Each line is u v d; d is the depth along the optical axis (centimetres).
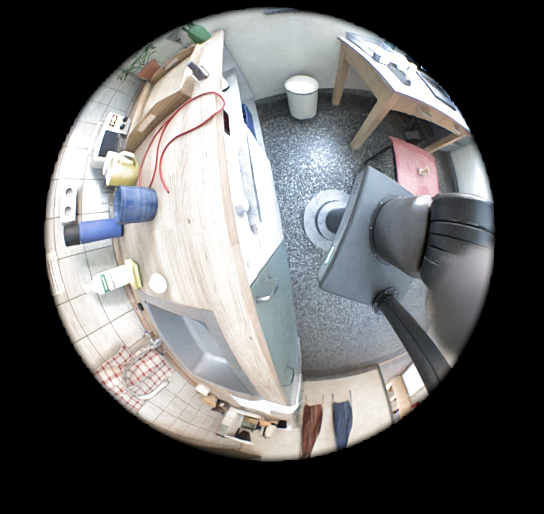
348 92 70.6
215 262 21.9
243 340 23.7
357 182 27.2
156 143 22.7
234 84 47.3
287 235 110.1
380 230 21.2
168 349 39.2
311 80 51.5
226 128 27.9
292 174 102.2
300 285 113.5
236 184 31.8
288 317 72.1
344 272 27.2
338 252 27.2
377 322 99.4
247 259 32.2
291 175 102.5
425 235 11.5
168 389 26.6
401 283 23.6
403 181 45.3
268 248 53.6
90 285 15.6
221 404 39.7
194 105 18.9
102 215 27.3
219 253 21.5
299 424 48.7
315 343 119.1
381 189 22.7
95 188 22.1
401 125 64.9
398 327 15.1
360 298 26.9
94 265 21.5
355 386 83.6
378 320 98.9
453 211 5.1
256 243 41.2
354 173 90.2
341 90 59.6
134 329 31.0
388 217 19.0
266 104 95.6
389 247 18.4
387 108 30.7
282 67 50.5
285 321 62.6
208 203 20.7
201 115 18.8
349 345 110.1
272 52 35.2
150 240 26.5
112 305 25.2
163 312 41.3
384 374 100.3
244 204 29.5
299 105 71.9
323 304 111.0
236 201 28.9
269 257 53.1
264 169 68.8
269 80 64.5
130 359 19.4
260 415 38.6
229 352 25.6
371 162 84.4
